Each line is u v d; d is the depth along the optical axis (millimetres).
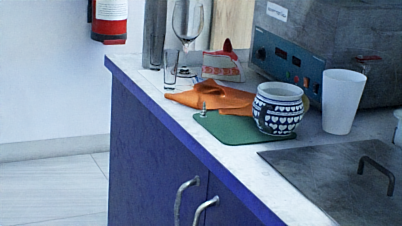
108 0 2496
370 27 1303
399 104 1416
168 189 1374
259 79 1554
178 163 1310
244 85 1500
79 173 2693
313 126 1283
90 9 2528
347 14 1266
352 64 1307
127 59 1626
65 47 2661
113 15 2521
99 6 2512
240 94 1422
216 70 1506
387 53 1347
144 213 1531
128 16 2730
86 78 2749
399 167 1114
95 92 2790
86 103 2791
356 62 1295
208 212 1196
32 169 2693
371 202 981
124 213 1678
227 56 1488
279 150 1143
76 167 2744
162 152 1388
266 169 1076
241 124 1249
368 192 1012
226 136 1186
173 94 1354
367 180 1054
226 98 1362
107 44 2543
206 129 1216
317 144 1196
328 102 1232
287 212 941
